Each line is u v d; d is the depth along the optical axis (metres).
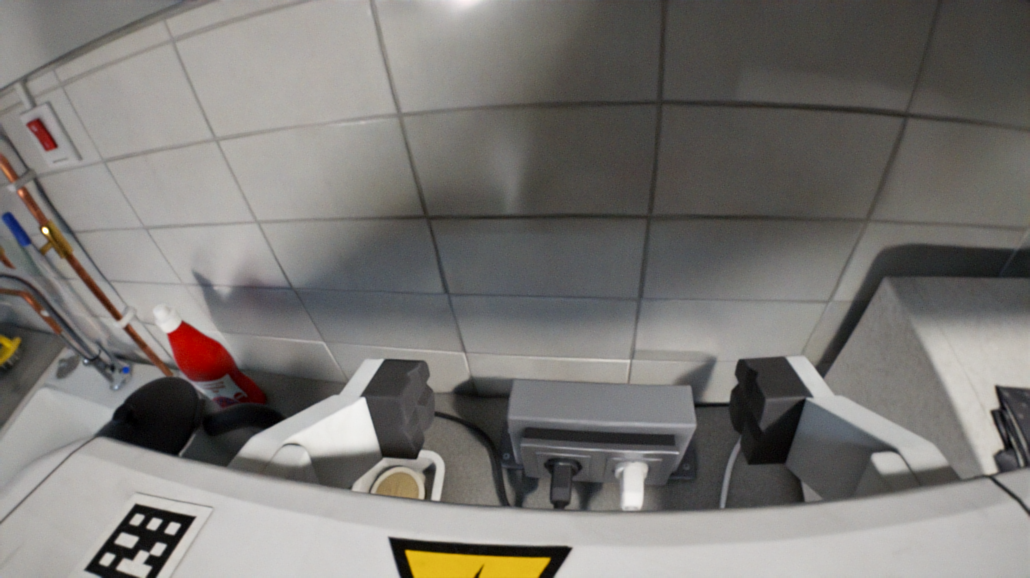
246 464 0.071
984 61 0.219
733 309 0.429
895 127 0.273
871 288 0.377
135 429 0.349
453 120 0.348
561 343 0.510
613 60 0.294
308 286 0.522
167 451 0.334
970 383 0.222
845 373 0.361
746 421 0.085
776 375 0.081
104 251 0.565
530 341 0.517
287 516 0.052
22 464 0.691
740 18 0.256
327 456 0.084
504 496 0.481
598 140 0.338
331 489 0.057
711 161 0.330
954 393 0.220
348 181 0.406
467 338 0.533
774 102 0.288
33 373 0.765
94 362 0.688
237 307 0.585
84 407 0.753
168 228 0.499
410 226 0.431
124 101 0.379
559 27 0.286
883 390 0.298
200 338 0.522
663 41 0.280
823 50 0.254
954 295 0.277
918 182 0.295
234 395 0.577
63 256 0.530
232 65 0.340
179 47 0.333
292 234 0.467
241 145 0.397
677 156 0.334
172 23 0.317
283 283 0.527
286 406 0.624
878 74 0.253
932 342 0.252
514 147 0.355
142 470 0.059
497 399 0.593
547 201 0.385
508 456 0.521
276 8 0.304
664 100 0.308
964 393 0.218
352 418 0.088
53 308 0.609
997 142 0.251
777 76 0.275
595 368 0.531
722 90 0.291
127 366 0.709
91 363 0.688
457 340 0.540
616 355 0.509
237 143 0.396
